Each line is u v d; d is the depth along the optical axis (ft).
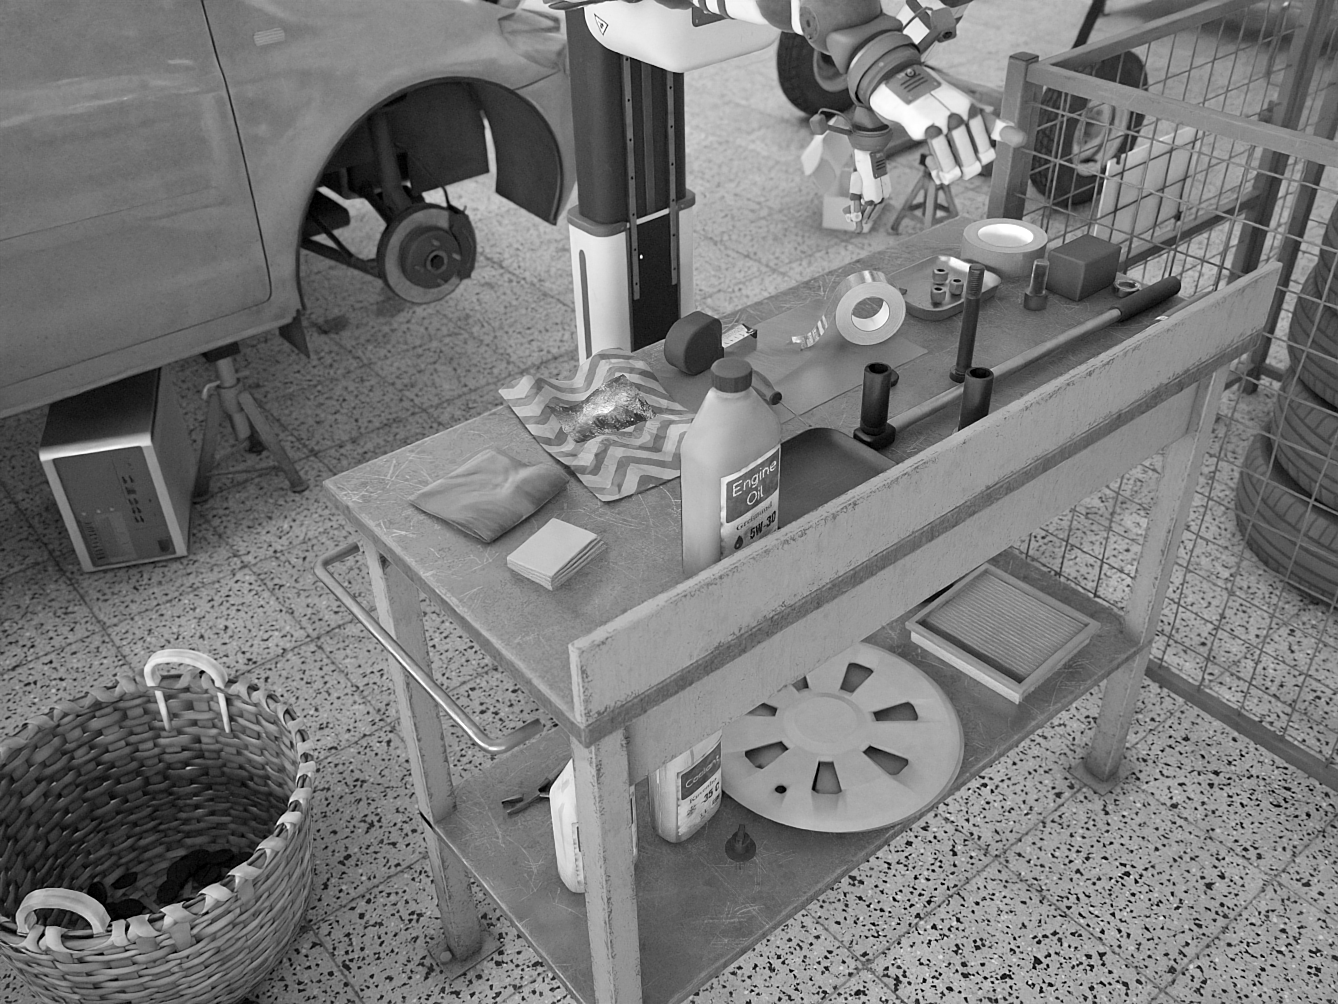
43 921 6.235
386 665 7.921
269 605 8.412
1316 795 6.958
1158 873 6.559
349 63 8.191
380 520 4.429
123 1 7.265
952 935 6.280
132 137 7.544
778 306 5.673
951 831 6.794
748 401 3.776
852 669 6.251
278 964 6.227
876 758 5.787
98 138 7.427
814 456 4.676
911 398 5.016
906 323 5.519
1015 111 6.569
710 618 3.762
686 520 3.980
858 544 4.112
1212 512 9.037
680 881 5.305
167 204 7.844
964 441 4.250
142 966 5.370
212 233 8.147
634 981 4.601
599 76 6.065
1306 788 6.998
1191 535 8.828
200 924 5.378
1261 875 6.542
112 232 7.727
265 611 8.364
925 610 6.451
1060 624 6.413
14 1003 6.100
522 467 4.625
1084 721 7.424
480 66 8.749
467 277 9.868
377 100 8.366
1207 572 8.501
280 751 6.399
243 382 10.780
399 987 6.110
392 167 9.484
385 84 8.357
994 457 4.432
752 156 14.763
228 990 5.764
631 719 3.735
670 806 5.311
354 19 8.153
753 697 4.342
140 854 6.689
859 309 5.634
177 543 8.710
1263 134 5.632
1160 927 6.302
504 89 8.949
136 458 8.288
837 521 3.970
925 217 12.531
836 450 4.705
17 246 7.403
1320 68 16.770
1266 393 10.313
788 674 4.423
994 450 4.409
